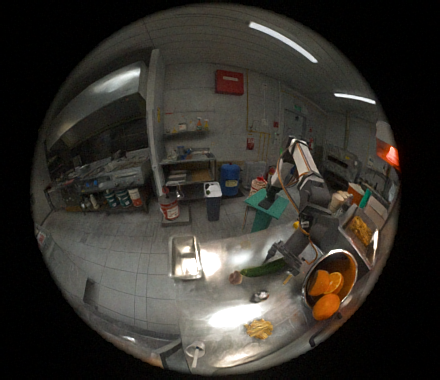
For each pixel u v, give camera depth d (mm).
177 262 343
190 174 2214
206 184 1718
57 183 1014
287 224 546
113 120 1386
